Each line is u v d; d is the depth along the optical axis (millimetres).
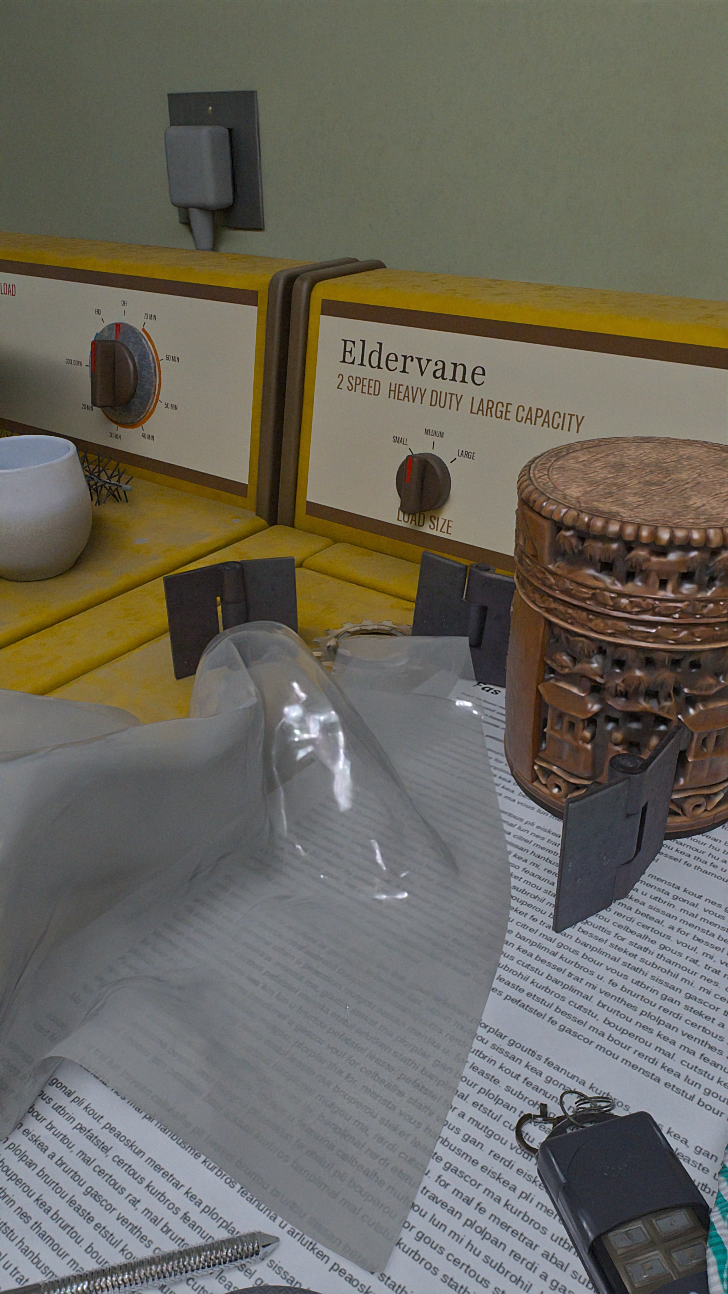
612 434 574
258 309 713
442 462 642
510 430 613
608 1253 256
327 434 700
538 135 754
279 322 700
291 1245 271
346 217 888
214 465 775
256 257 793
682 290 733
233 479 766
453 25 761
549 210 771
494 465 625
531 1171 288
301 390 704
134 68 972
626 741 392
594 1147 280
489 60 755
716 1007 339
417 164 825
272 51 869
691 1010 338
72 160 1075
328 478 709
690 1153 292
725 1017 335
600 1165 275
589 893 369
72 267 823
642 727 387
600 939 367
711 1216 257
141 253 826
